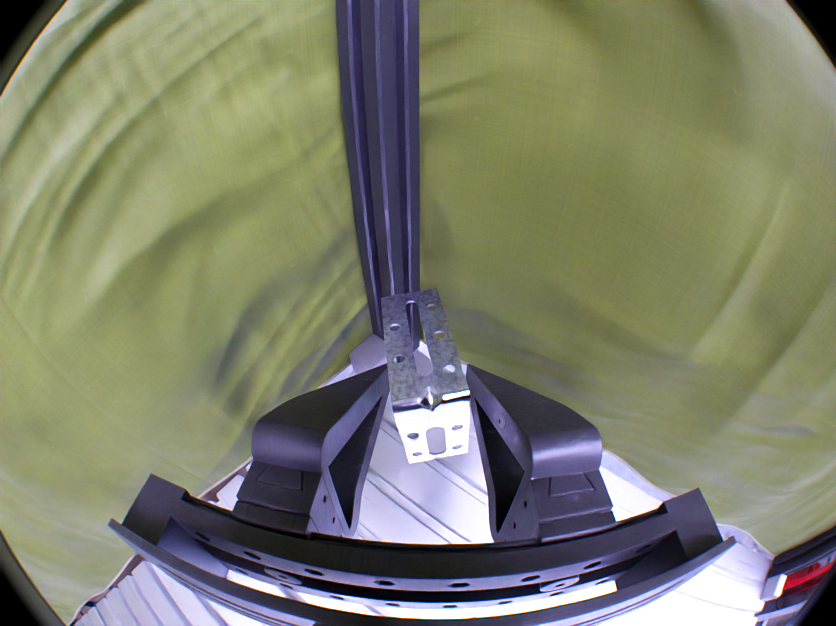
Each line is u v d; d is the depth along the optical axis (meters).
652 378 0.153
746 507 0.113
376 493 0.211
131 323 0.104
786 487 0.074
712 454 0.134
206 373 0.157
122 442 0.115
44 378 0.063
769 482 0.092
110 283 0.088
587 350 0.179
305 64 0.114
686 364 0.133
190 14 0.055
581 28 0.076
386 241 0.188
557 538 0.051
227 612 0.125
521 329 0.214
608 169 0.113
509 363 0.245
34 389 0.056
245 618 0.126
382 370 0.129
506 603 0.058
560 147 0.123
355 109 0.138
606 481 0.206
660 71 0.067
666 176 0.093
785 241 0.060
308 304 0.210
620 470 0.938
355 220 0.204
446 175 0.173
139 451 0.128
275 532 0.054
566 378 0.206
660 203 0.102
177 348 0.133
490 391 0.104
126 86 0.054
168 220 0.105
